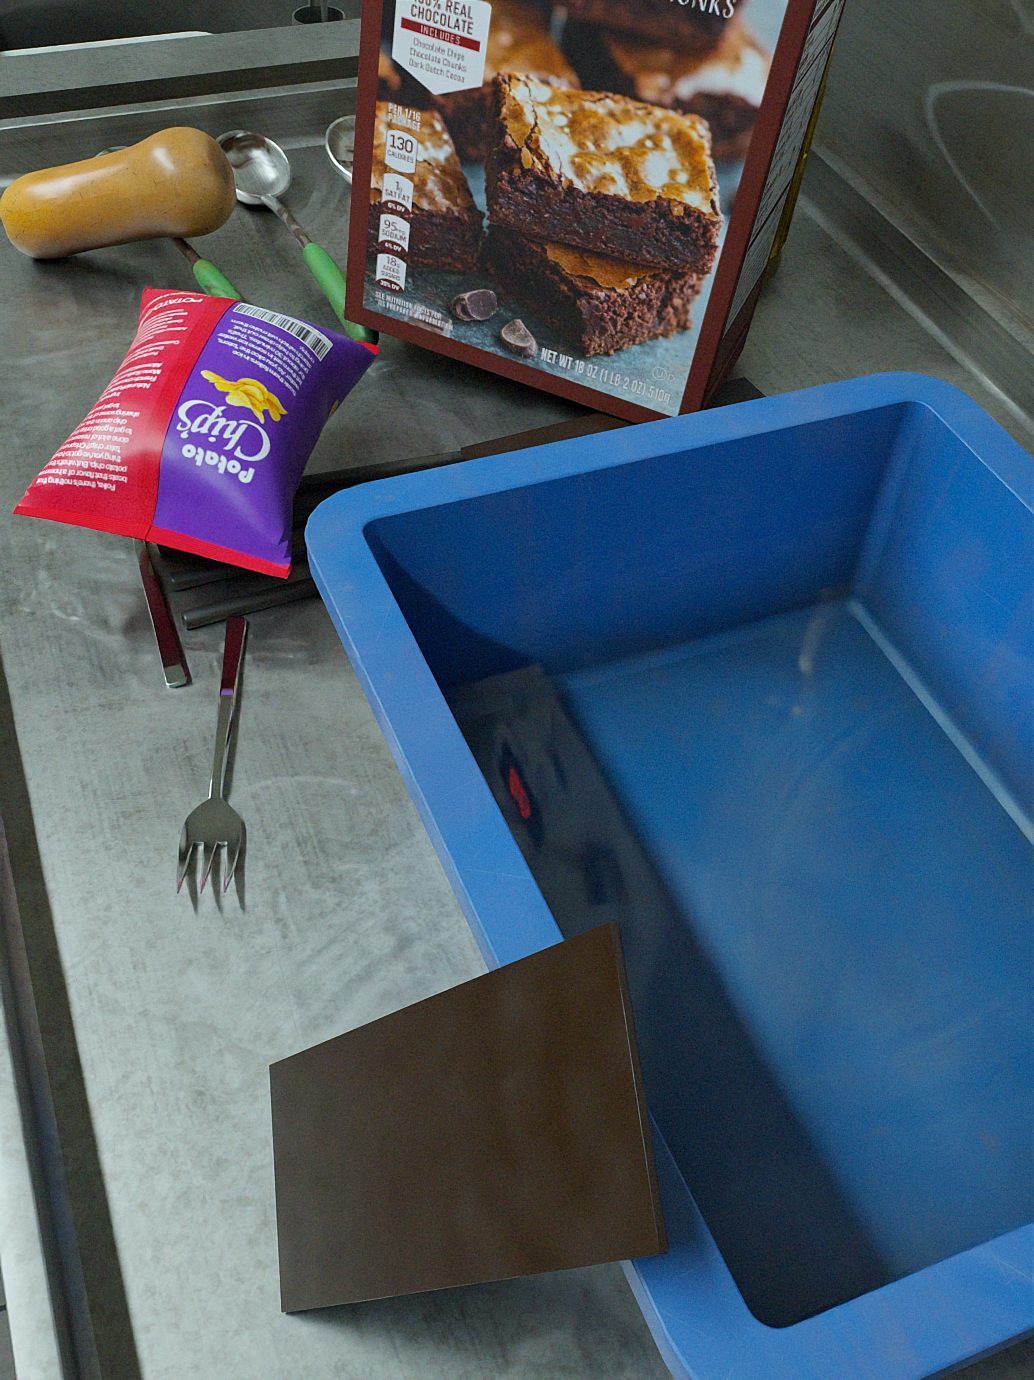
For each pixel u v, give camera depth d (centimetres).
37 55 93.2
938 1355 31.3
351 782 57.0
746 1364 31.0
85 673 60.4
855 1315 31.8
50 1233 43.0
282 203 88.2
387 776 57.3
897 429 56.9
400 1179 38.7
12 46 139.3
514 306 70.7
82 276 81.5
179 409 59.7
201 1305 42.9
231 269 82.7
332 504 50.1
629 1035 32.4
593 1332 42.8
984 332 77.7
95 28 140.9
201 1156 46.1
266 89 91.3
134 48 94.6
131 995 50.0
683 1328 31.4
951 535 55.8
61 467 59.3
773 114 59.8
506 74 63.1
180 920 52.2
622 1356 42.4
